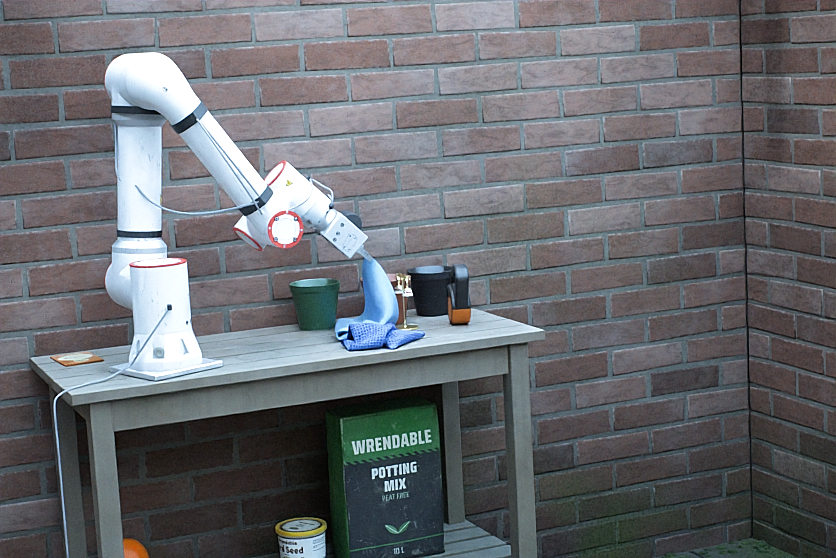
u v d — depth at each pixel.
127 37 3.569
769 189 4.169
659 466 4.265
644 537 4.272
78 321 3.601
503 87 3.954
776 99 4.101
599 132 4.079
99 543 3.225
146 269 3.242
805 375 4.116
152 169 3.371
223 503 3.787
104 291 3.616
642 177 4.144
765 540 4.358
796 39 3.998
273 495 3.833
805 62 3.979
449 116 3.906
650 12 4.098
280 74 3.724
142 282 3.250
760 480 4.350
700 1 4.154
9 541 3.591
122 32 3.563
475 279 3.986
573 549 4.187
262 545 3.836
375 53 3.809
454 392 3.913
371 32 3.799
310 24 3.738
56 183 3.543
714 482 4.342
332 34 3.762
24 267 3.539
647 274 4.184
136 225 3.370
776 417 4.252
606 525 4.220
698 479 4.320
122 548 3.230
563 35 4.004
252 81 3.697
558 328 4.097
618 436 4.203
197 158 3.665
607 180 4.103
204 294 3.710
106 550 3.217
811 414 4.111
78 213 3.571
